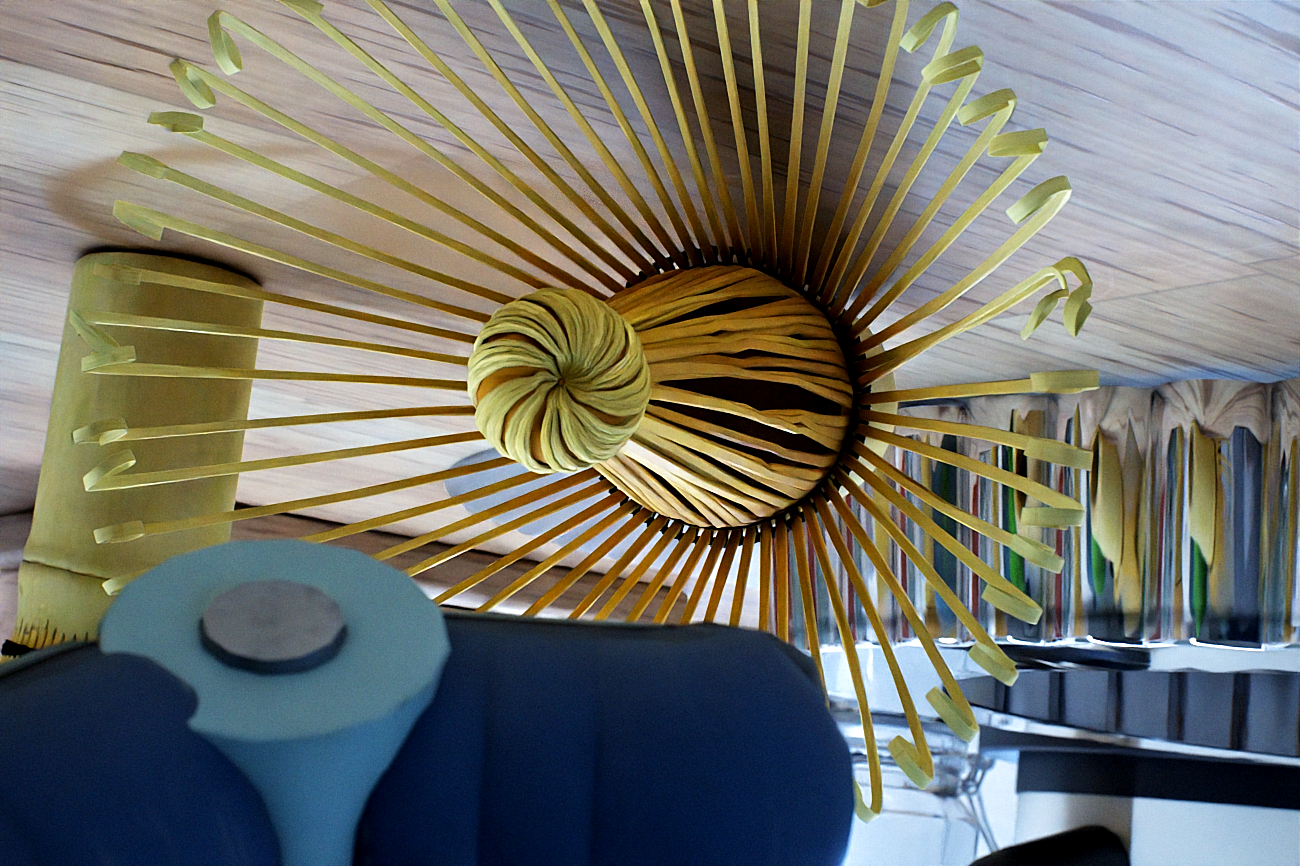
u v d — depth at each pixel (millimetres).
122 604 76
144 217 133
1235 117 158
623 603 500
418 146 154
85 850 67
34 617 233
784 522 182
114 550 232
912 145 174
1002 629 253
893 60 137
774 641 81
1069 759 587
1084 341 230
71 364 238
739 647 78
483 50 149
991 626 254
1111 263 200
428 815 73
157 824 68
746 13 150
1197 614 234
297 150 193
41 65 179
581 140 183
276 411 335
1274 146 162
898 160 178
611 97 157
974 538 258
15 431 390
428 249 223
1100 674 424
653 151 184
